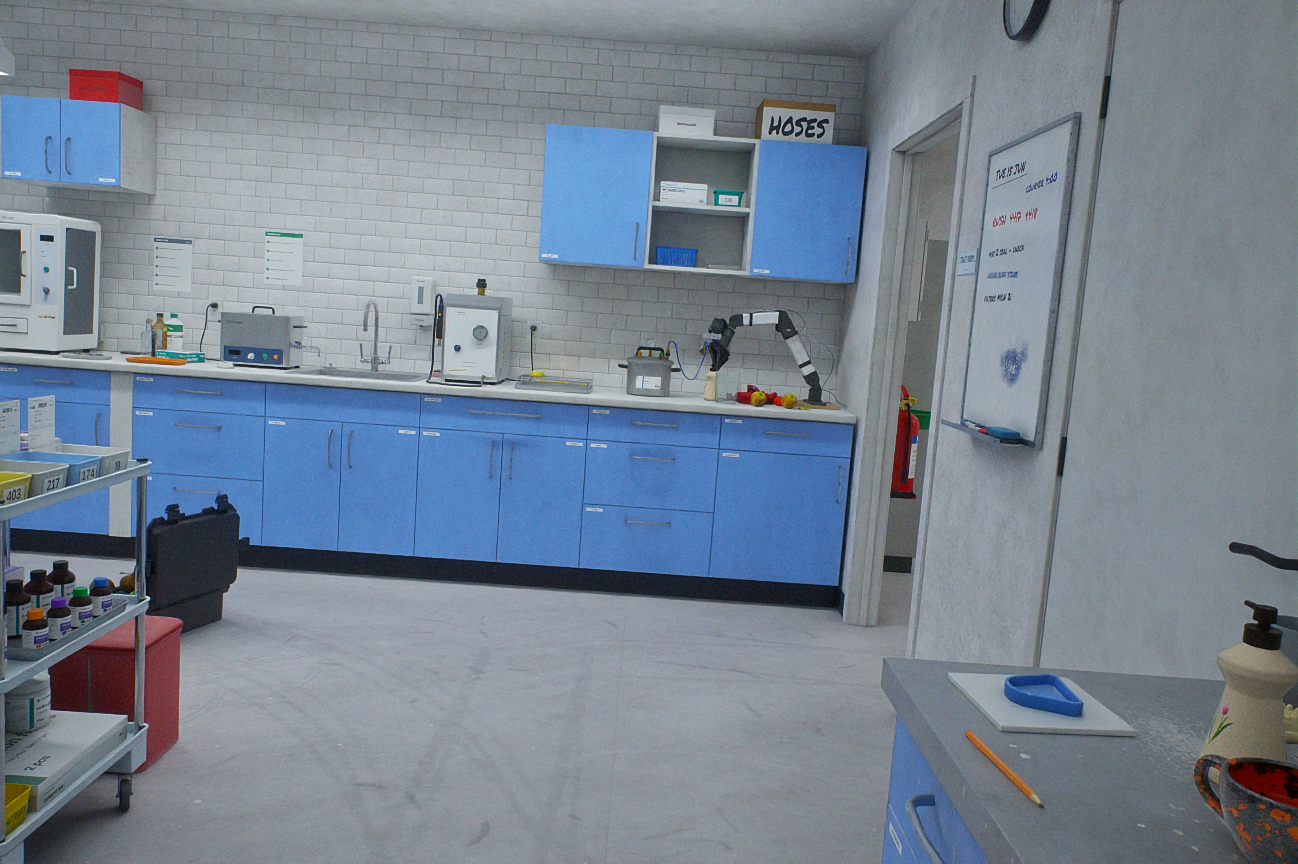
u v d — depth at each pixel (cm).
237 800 247.0
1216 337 166.7
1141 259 194.2
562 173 451.4
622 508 441.2
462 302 448.7
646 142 449.7
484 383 461.9
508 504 441.1
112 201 485.1
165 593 344.4
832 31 436.6
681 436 437.4
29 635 203.2
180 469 439.9
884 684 121.0
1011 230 262.4
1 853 188.6
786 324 454.8
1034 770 93.1
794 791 272.8
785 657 381.5
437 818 245.3
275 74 477.8
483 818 246.8
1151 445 185.4
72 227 449.7
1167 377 181.4
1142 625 184.0
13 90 479.1
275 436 438.0
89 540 450.9
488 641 375.5
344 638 367.6
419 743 285.7
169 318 491.5
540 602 429.5
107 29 475.7
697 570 444.3
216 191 484.3
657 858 234.4
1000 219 271.4
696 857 236.0
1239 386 159.3
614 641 385.8
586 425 436.9
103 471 221.4
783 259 455.5
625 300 489.7
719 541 442.7
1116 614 194.1
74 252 453.5
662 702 328.7
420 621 393.0
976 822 87.1
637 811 255.8
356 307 490.5
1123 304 200.3
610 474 439.4
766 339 491.7
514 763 277.5
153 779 254.4
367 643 364.1
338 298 490.0
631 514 441.5
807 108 452.1
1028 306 246.9
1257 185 158.3
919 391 516.8
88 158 449.4
